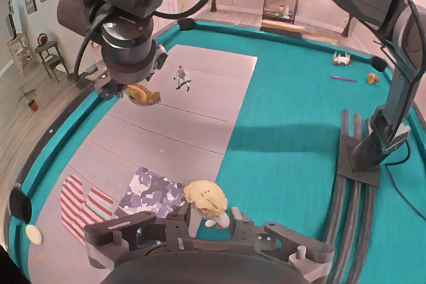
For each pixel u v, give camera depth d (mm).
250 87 627
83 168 332
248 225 103
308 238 80
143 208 284
